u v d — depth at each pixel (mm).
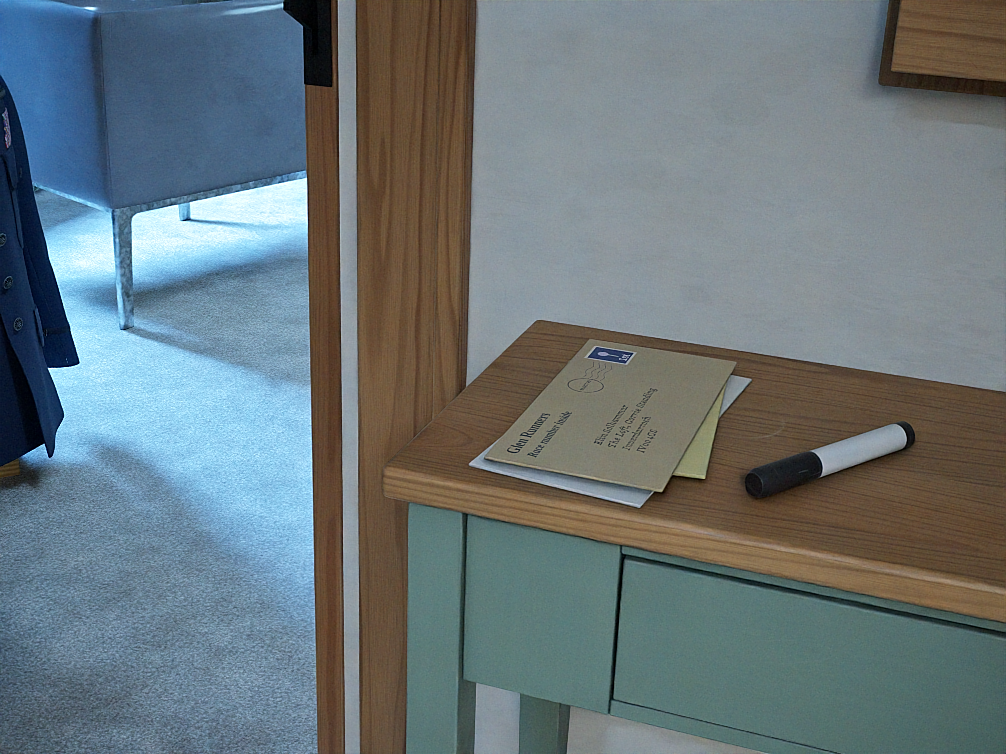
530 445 855
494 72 1056
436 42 1042
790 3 965
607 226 1067
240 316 3387
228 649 2067
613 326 1094
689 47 999
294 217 4200
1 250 2389
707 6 985
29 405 2488
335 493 1236
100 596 2190
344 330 1181
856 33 957
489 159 1082
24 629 2097
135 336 3239
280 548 2350
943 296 998
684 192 1037
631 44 1013
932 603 745
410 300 1126
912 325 1013
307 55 1094
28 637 2078
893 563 749
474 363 1149
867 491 828
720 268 1048
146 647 2064
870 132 976
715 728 836
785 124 995
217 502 2494
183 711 1924
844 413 935
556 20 1026
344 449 1223
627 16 1007
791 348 1051
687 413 909
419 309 1126
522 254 1100
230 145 3331
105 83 3038
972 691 768
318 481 1238
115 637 2086
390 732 1290
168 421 2808
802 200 1009
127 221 3198
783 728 817
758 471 808
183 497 2508
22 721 1891
